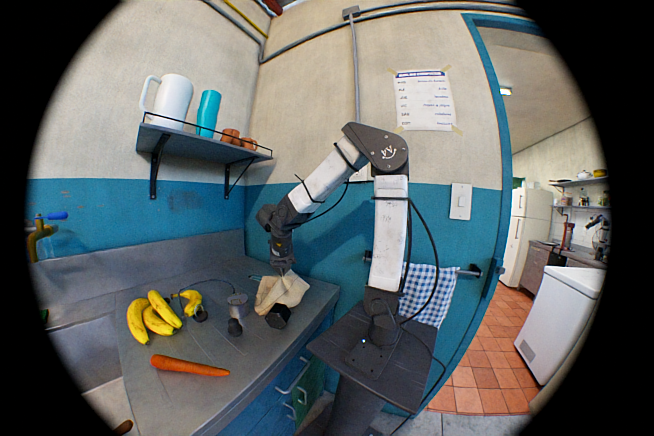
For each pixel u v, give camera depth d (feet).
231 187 2.538
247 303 1.258
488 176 1.092
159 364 0.494
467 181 1.217
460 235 1.296
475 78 0.947
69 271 0.499
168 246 1.606
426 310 1.292
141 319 0.706
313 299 1.624
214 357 0.741
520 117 3.303
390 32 1.277
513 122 3.839
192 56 1.333
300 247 2.271
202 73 1.579
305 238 2.215
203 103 1.342
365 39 1.461
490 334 2.865
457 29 0.840
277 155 2.345
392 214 0.784
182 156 1.694
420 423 1.322
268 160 2.444
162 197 1.544
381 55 1.420
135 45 0.628
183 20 0.925
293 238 2.317
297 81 2.061
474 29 0.716
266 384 0.739
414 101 1.360
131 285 1.132
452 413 1.275
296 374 1.203
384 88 1.496
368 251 1.769
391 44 1.321
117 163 0.975
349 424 0.821
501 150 0.970
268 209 1.348
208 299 1.372
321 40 1.770
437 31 0.982
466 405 1.302
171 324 0.837
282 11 2.064
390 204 0.783
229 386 0.573
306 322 1.253
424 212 1.474
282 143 2.281
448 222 1.355
